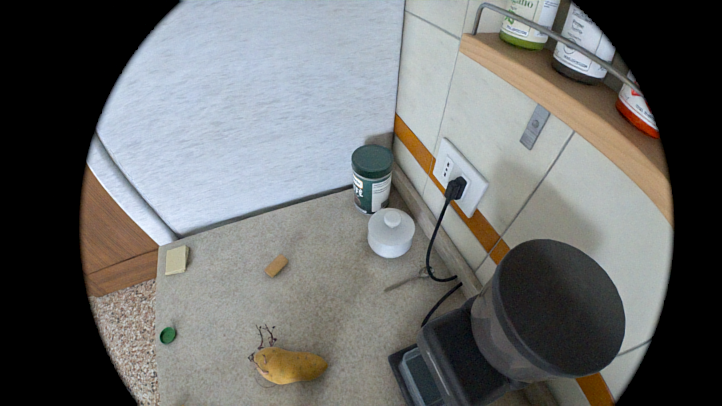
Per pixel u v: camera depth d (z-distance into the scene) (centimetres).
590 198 23.2
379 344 43.5
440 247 52.4
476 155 37.2
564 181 25.4
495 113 31.3
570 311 17.2
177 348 41.0
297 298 47.8
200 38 31.6
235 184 53.1
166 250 52.6
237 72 37.5
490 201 37.4
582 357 15.5
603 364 15.2
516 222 33.8
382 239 48.0
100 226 100.4
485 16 27.1
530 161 28.8
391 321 45.9
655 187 12.1
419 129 49.7
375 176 50.1
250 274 50.3
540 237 30.7
